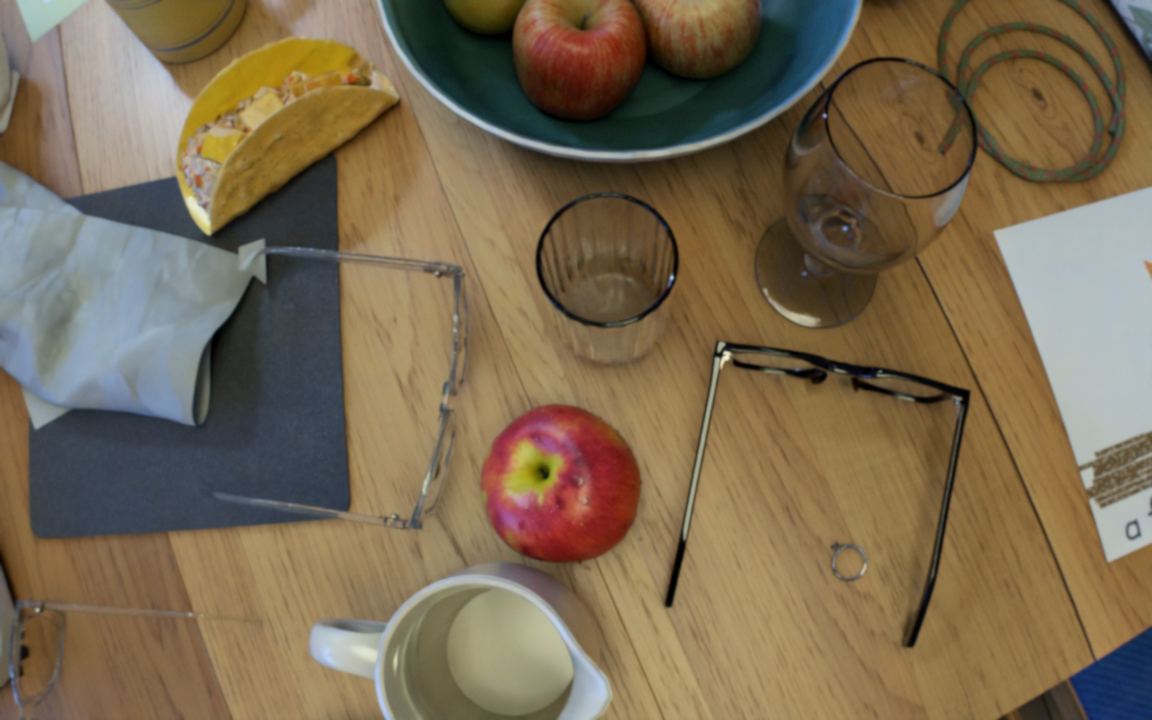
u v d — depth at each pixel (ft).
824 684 1.518
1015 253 1.678
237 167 1.596
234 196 1.647
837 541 1.573
